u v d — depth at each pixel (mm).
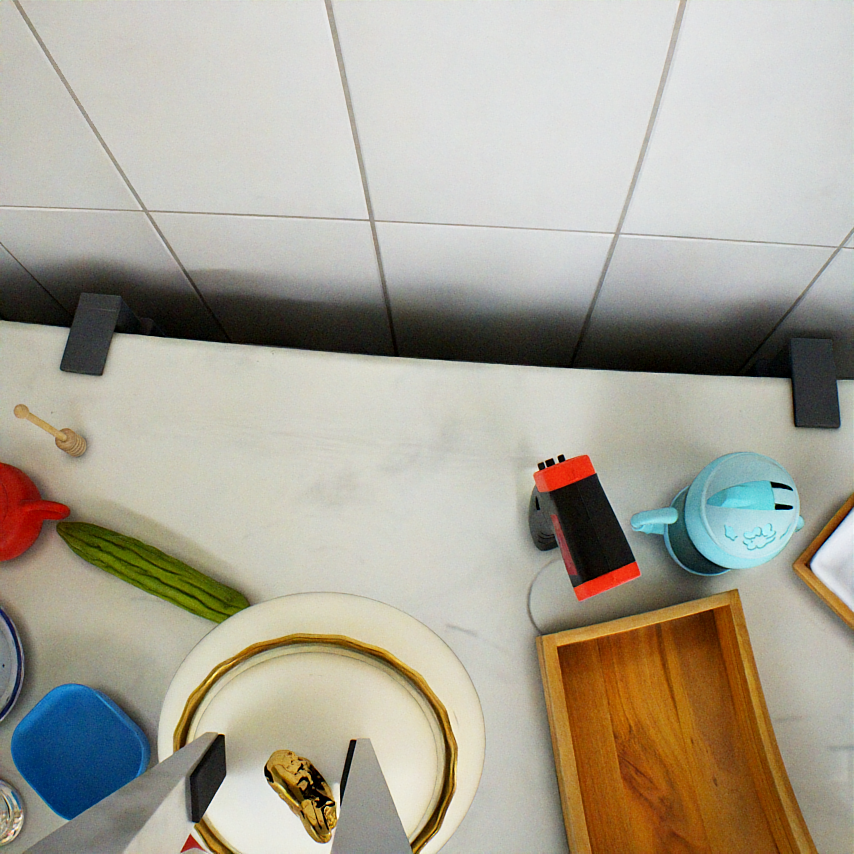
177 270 798
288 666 222
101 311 749
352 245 692
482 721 234
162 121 572
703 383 609
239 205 663
